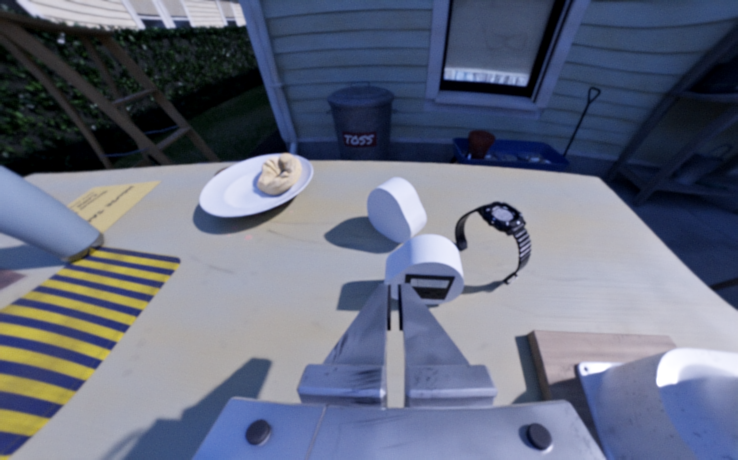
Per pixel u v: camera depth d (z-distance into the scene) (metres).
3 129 1.711
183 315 0.281
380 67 1.527
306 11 1.273
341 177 0.508
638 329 0.249
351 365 0.076
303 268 0.333
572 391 0.197
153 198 0.487
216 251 0.360
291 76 1.606
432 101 1.684
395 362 0.241
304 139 2.002
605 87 1.391
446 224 0.392
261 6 1.255
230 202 0.425
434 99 1.653
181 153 2.496
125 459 0.176
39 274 0.334
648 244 0.351
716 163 1.338
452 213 0.413
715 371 0.137
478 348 0.248
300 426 0.053
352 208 0.428
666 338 0.223
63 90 2.007
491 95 1.649
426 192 0.460
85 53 2.101
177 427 0.196
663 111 1.357
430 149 1.985
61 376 0.221
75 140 2.130
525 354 0.240
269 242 0.371
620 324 0.255
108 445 0.182
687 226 1.462
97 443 0.183
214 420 0.202
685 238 1.369
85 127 1.032
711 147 1.566
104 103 0.941
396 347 0.253
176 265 0.337
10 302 0.296
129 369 0.231
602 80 1.357
